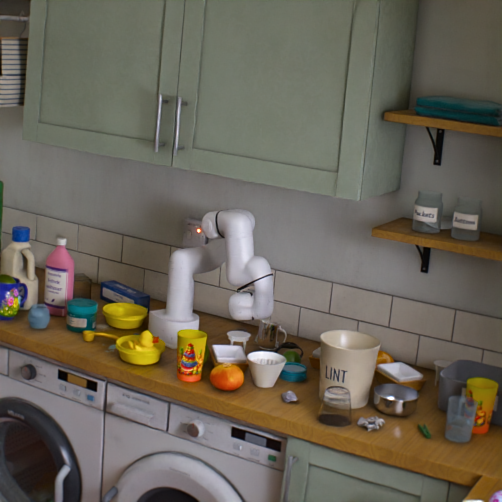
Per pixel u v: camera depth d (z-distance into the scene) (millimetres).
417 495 2307
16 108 3618
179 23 2864
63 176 3531
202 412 2627
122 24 2975
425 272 2880
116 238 3423
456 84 2790
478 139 2772
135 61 2962
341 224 3006
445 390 2551
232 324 3176
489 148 2758
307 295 3074
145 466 2684
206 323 3162
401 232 2680
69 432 2871
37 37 3136
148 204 3355
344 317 3021
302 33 2681
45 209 3588
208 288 3253
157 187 3330
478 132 2536
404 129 2863
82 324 2944
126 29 2969
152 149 2949
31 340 2843
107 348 2837
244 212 2857
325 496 2432
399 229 2718
